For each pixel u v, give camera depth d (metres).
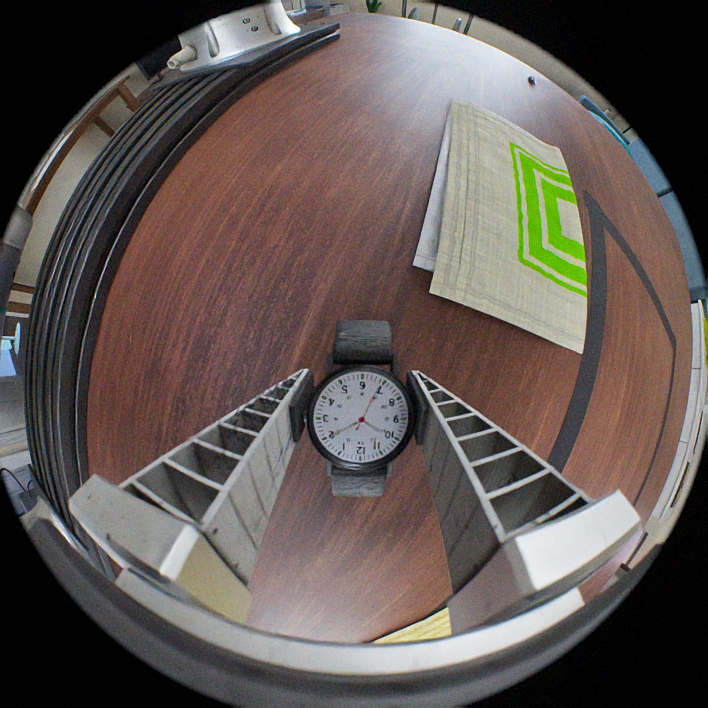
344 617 0.141
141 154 0.094
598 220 0.139
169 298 0.136
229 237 0.136
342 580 0.140
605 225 0.139
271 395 0.083
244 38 0.064
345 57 0.133
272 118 0.135
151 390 0.137
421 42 0.132
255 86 0.132
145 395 0.137
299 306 0.138
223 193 0.136
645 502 0.148
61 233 0.095
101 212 0.094
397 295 0.138
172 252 0.136
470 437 0.053
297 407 0.079
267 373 0.138
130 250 0.135
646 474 0.145
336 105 0.135
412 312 0.138
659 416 0.144
